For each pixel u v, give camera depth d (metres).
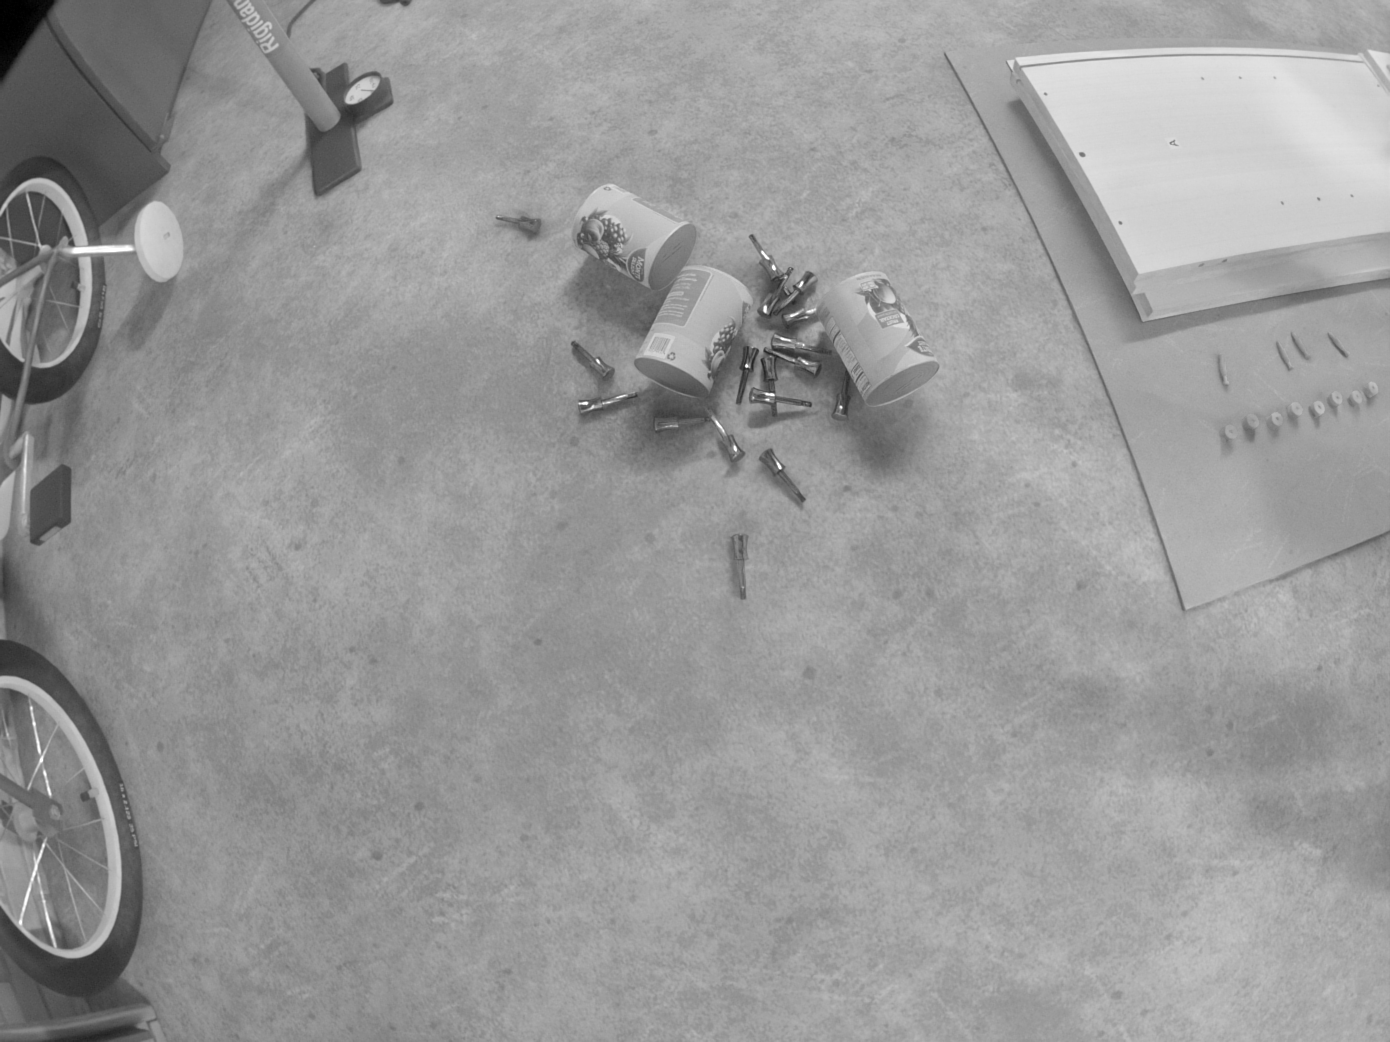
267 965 0.738
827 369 0.840
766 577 0.807
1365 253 0.840
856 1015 0.737
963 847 0.764
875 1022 0.736
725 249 0.864
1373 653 0.787
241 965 0.737
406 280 0.867
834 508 0.817
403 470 0.829
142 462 0.839
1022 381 0.837
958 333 0.846
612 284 0.859
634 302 0.855
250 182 0.906
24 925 0.627
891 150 0.885
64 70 0.532
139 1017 0.674
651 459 0.827
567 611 0.803
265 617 0.804
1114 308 0.844
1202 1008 0.729
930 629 0.797
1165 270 0.796
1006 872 0.759
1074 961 0.743
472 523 0.818
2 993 0.472
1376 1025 0.712
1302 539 0.802
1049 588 0.803
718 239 0.866
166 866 0.754
